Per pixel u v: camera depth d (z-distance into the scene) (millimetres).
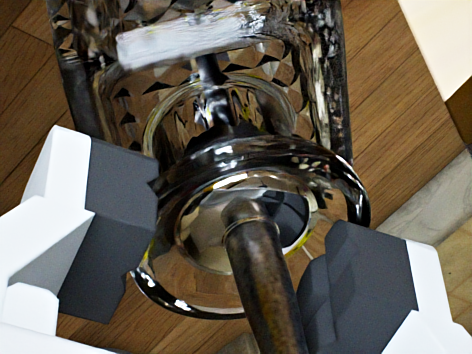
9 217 154
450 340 173
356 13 1425
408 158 1612
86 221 161
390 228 1696
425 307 176
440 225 1712
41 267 155
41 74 1385
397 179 1635
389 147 1590
